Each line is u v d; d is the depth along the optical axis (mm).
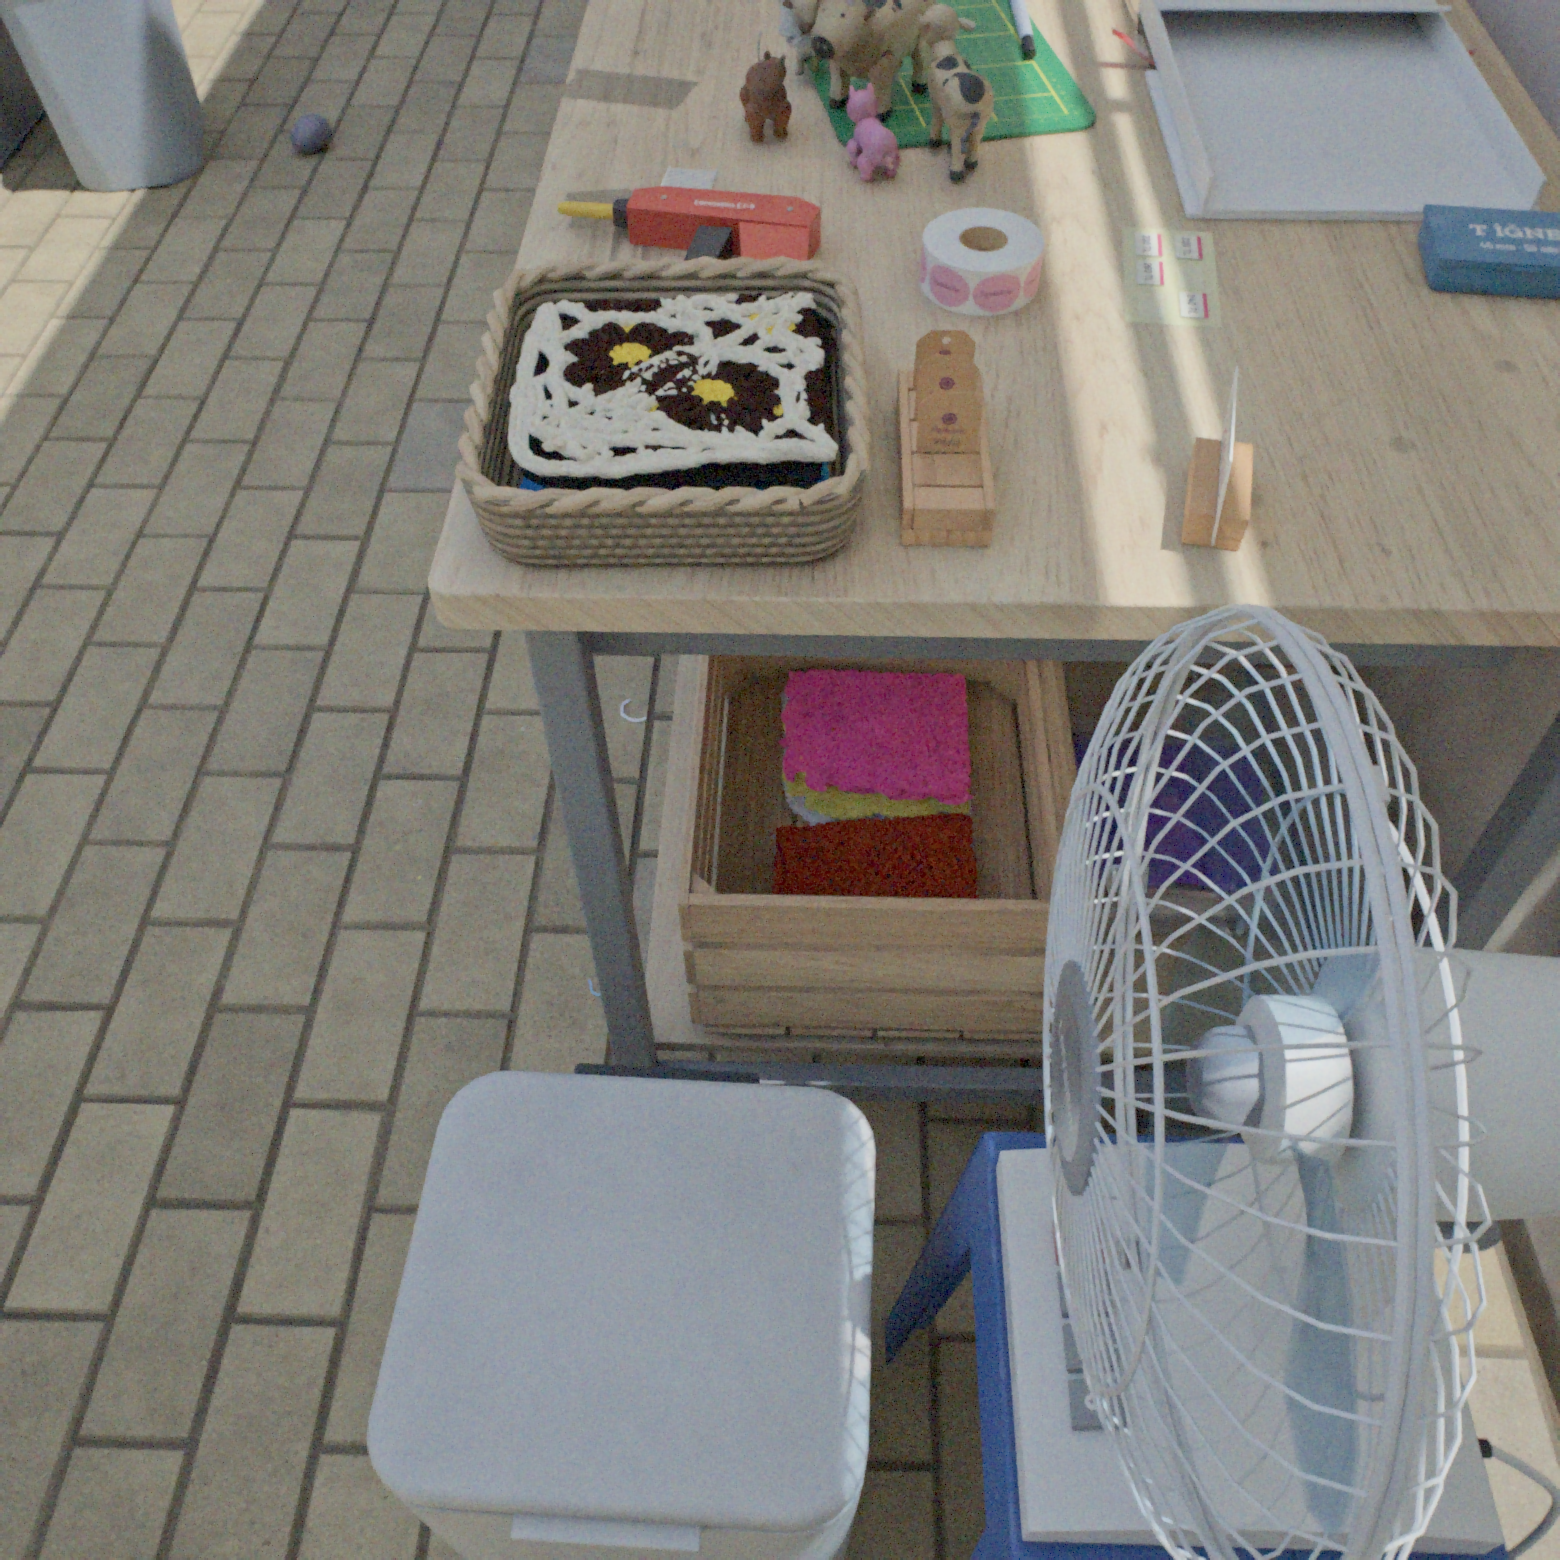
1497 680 1150
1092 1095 463
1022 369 775
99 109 2276
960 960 1052
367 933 1435
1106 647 788
